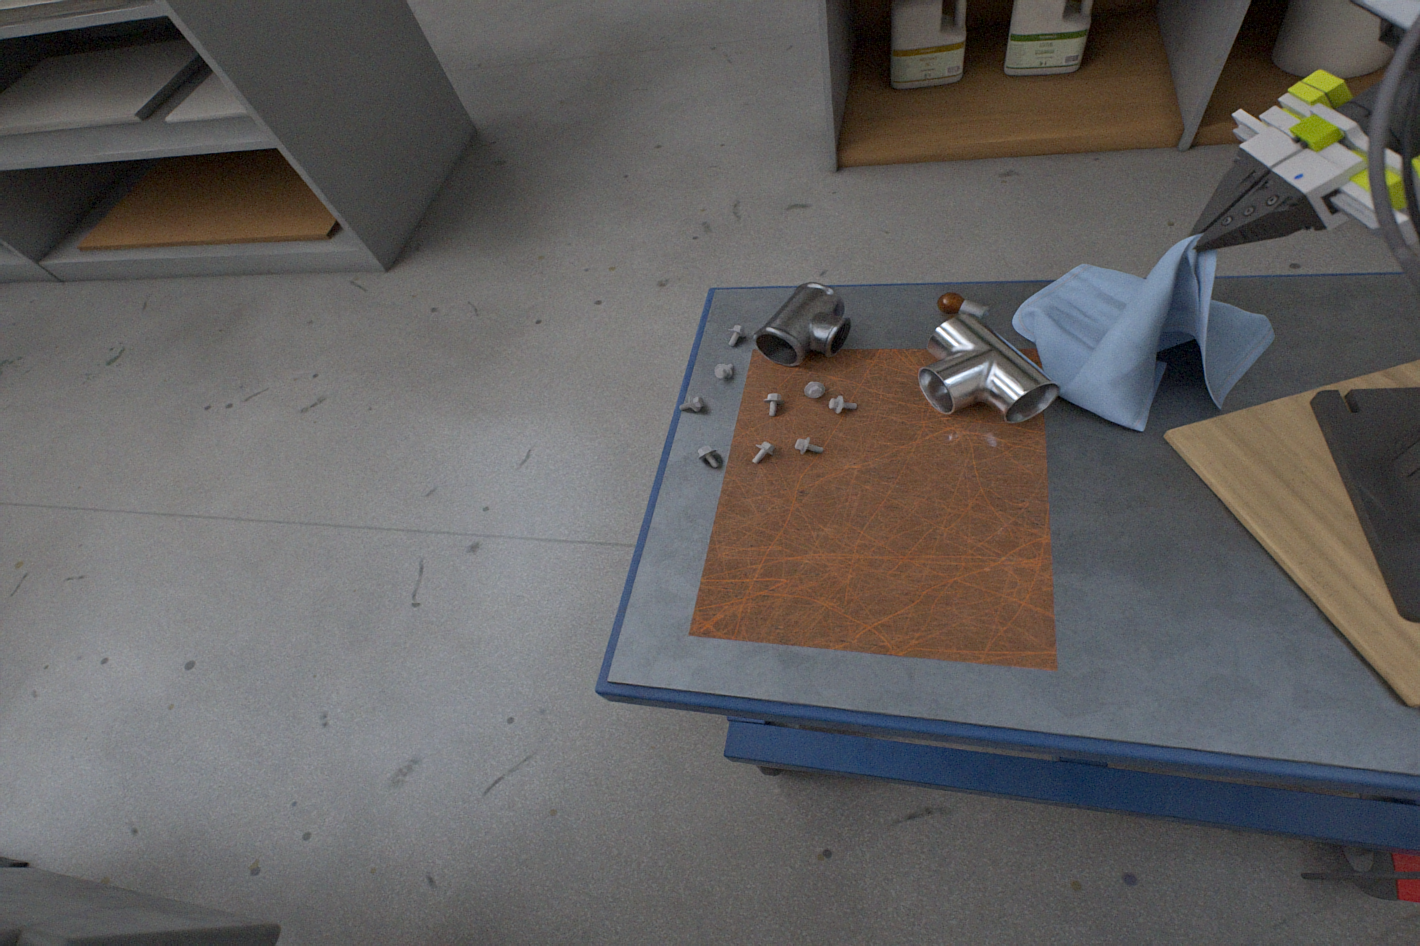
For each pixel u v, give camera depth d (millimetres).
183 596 1479
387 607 1375
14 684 1432
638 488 1423
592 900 1036
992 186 1727
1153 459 589
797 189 1855
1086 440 610
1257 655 495
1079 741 489
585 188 2029
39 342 2094
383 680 1291
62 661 1442
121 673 1401
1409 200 348
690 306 1685
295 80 1653
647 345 1639
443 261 1958
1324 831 775
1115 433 609
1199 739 473
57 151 1807
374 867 1116
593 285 1790
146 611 1474
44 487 1741
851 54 2012
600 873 1054
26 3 1431
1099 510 573
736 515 630
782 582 587
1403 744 452
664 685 558
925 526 592
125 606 1491
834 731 1105
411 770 1190
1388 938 861
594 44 2502
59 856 1217
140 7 1392
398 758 1205
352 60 1811
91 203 2325
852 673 537
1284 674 485
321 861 1135
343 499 1547
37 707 1392
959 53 1834
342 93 1787
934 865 985
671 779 1109
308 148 1700
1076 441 611
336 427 1674
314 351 1843
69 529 1646
